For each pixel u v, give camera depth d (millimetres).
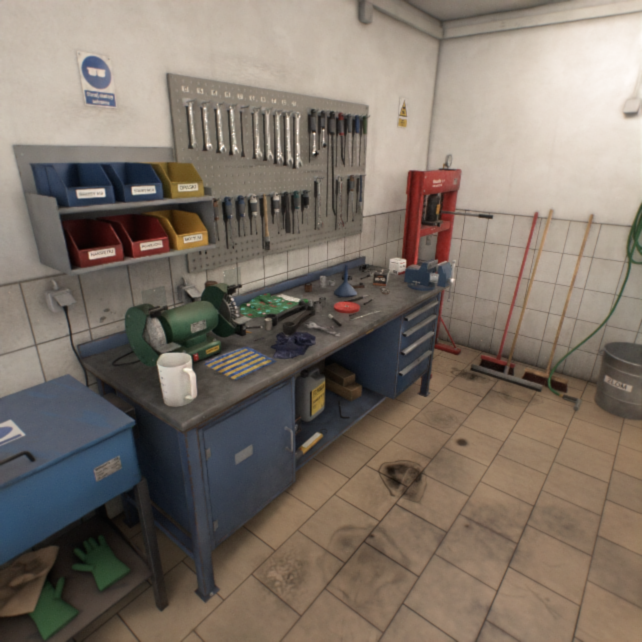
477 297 3788
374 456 2536
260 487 1828
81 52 1491
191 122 1831
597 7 2710
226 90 1960
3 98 1360
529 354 3647
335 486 2305
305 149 2461
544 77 3022
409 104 3259
